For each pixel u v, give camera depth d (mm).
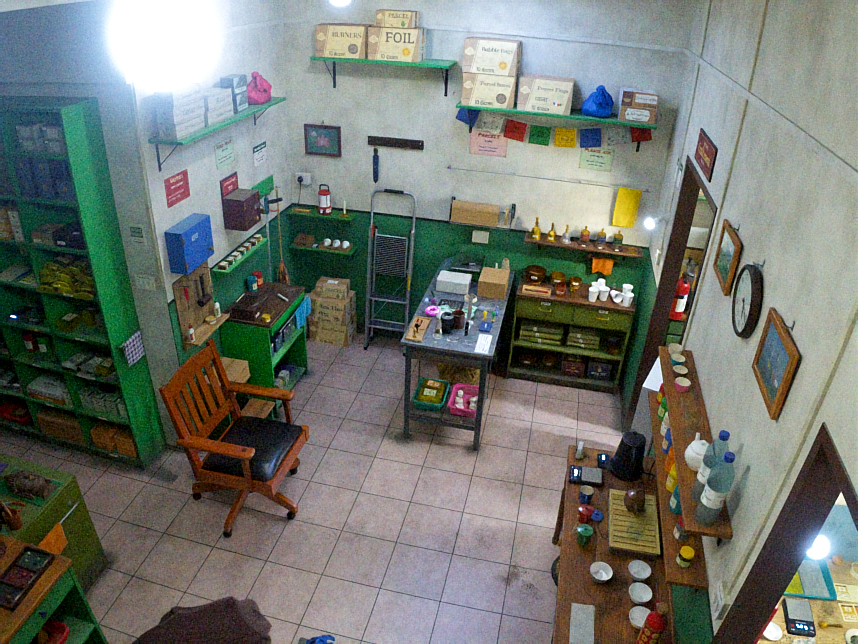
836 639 2202
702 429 2393
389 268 5160
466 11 4194
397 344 5555
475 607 3282
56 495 2882
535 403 4896
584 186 4609
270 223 4859
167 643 2940
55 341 3640
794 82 1920
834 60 1601
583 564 2672
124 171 3277
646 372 4338
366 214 5110
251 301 4294
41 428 4124
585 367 5220
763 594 1694
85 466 4017
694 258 4679
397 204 5009
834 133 1574
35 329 3628
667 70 4088
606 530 2846
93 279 3323
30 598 2208
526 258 4990
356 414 4683
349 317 5406
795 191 1833
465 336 4148
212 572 3377
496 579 3448
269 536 3635
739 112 2576
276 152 4761
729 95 2775
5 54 3027
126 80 2964
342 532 3697
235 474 3443
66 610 2610
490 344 4075
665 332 4567
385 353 5421
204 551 3500
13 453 4056
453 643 3085
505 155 4627
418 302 5403
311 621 3155
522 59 4271
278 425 3761
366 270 5363
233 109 3769
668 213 3981
